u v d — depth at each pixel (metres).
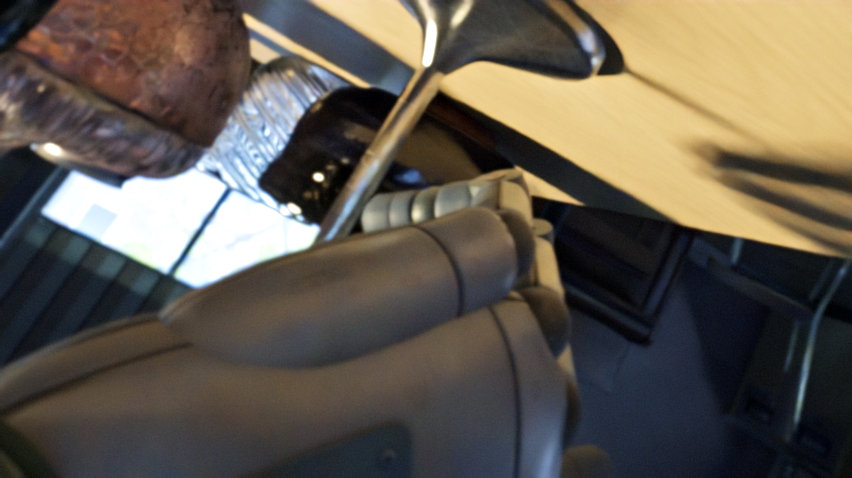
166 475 0.113
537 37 0.175
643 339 4.694
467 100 0.343
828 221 0.228
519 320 0.161
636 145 0.261
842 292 4.723
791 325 5.366
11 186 3.960
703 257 5.512
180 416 0.116
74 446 0.109
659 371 5.275
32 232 4.008
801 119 0.165
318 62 0.481
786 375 2.890
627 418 5.136
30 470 0.102
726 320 5.537
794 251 4.332
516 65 0.192
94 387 0.114
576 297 4.530
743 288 2.955
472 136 0.361
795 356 5.171
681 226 5.067
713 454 5.350
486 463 0.149
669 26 0.154
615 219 4.980
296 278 0.137
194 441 0.116
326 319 0.135
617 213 4.991
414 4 0.183
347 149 0.334
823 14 0.120
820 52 0.132
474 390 0.147
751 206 0.258
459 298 0.151
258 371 0.126
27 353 3.934
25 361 0.118
